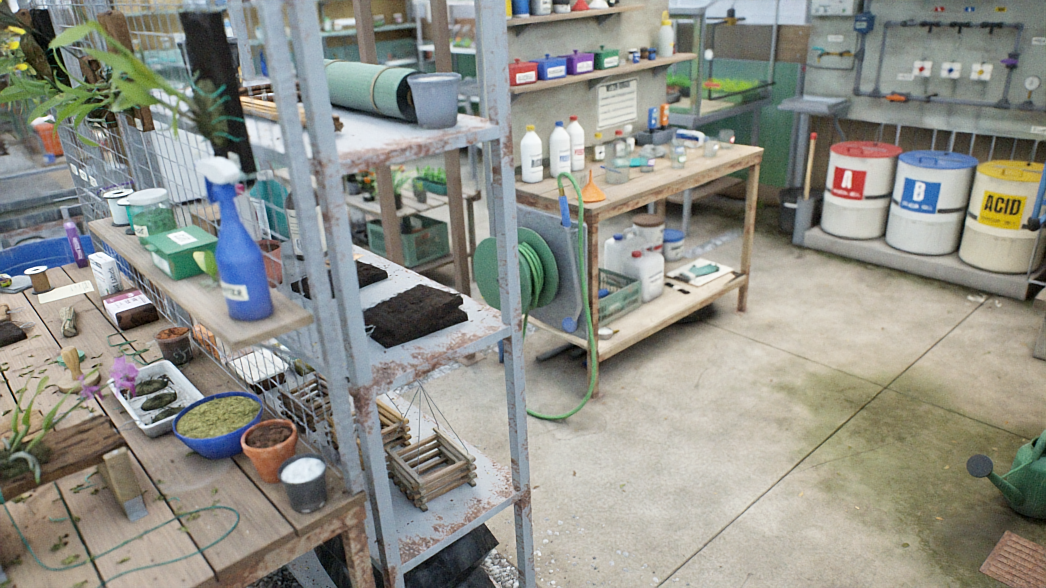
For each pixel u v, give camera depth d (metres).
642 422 2.923
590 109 3.403
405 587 1.678
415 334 1.483
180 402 1.625
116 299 2.078
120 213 1.628
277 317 1.153
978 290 3.864
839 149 4.305
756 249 4.561
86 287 2.291
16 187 7.022
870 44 4.317
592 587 2.166
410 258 4.089
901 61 4.219
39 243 2.940
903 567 2.174
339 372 1.212
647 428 2.884
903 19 4.142
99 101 1.697
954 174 3.853
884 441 2.730
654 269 3.388
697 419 2.923
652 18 3.511
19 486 1.181
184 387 1.660
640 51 3.471
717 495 2.506
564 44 3.178
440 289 1.604
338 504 1.290
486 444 2.843
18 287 2.290
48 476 1.210
